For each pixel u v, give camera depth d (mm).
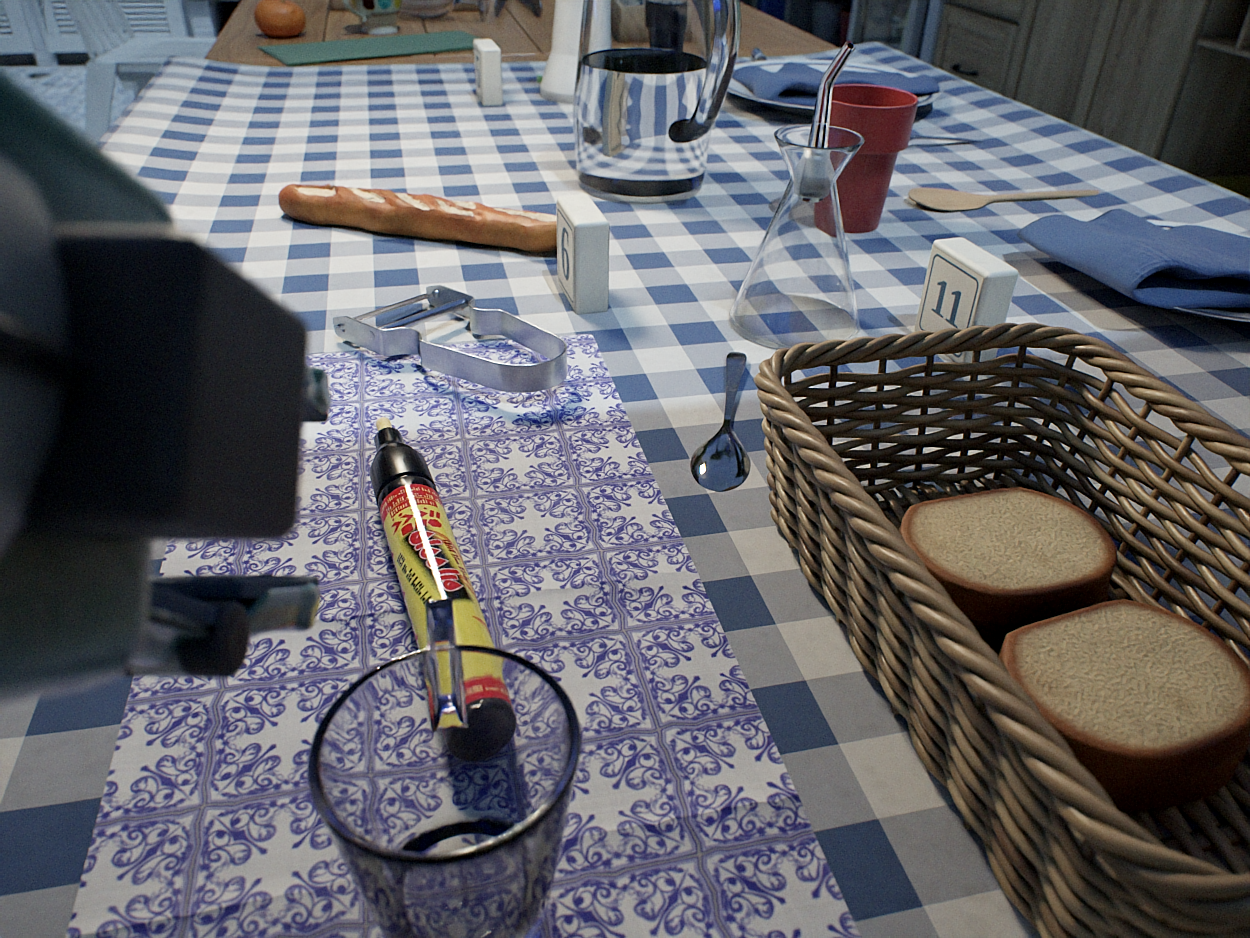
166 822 290
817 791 307
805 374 544
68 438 95
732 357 551
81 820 291
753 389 528
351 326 549
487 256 682
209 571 388
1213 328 610
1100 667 309
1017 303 636
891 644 309
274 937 261
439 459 460
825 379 414
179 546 400
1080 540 365
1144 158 879
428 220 691
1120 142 2834
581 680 343
